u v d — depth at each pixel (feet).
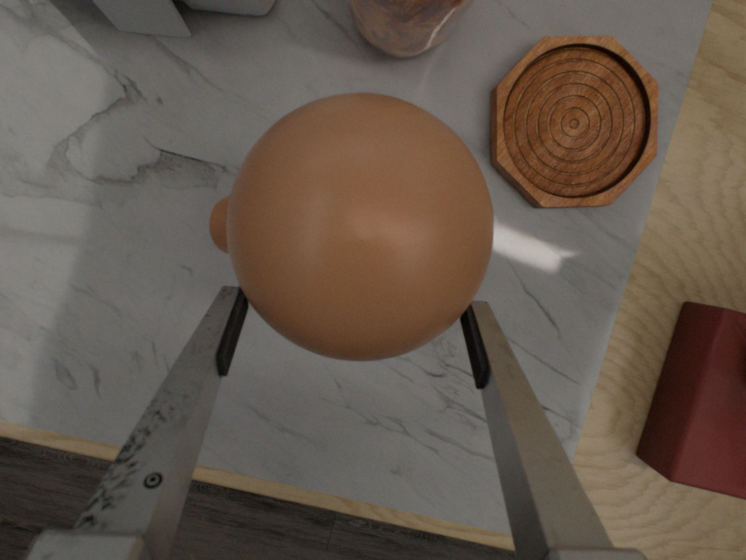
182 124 0.938
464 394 1.017
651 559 1.076
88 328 0.960
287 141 0.401
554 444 0.379
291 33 0.936
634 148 0.961
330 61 0.945
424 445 1.021
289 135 0.404
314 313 0.401
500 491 1.039
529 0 0.957
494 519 1.044
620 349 1.031
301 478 1.011
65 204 0.938
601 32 0.970
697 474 0.937
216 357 0.440
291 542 3.972
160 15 0.850
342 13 0.938
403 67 0.954
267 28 0.933
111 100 0.927
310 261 0.379
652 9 0.972
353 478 1.018
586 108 0.949
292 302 0.403
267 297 0.417
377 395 1.006
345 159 0.376
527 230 0.995
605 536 0.319
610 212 1.002
